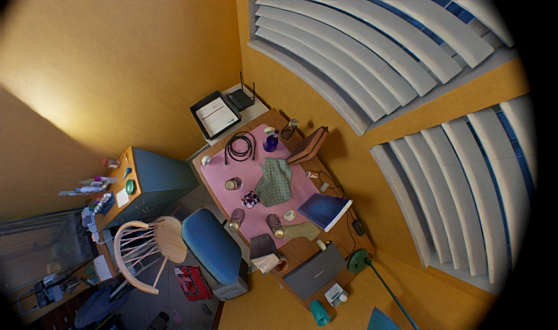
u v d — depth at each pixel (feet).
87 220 1.087
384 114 0.618
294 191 1.501
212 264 0.872
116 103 0.982
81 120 0.680
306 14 0.549
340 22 0.435
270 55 1.162
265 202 1.467
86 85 0.526
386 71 0.422
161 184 2.062
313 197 1.375
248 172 1.600
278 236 0.957
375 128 0.677
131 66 0.808
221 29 1.111
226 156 1.676
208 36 1.120
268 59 1.317
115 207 1.292
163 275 2.758
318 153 1.756
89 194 1.414
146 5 0.412
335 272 1.013
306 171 1.579
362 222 1.366
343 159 1.273
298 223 1.367
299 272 1.082
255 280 2.324
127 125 1.371
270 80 1.647
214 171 1.618
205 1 0.670
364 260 0.993
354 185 1.270
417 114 0.320
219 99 2.225
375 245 1.163
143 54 0.805
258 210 1.448
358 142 0.928
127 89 0.980
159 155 2.570
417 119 0.331
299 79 1.155
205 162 1.513
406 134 0.439
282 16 0.732
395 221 0.717
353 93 0.760
